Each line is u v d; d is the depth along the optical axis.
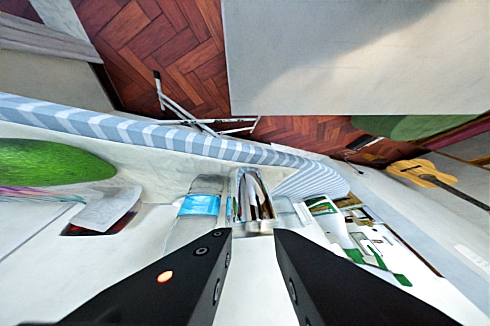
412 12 0.076
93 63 0.548
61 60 0.454
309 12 0.073
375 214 0.988
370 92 0.119
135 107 0.785
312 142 1.220
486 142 1.150
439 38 0.087
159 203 0.316
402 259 2.414
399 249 2.481
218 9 0.472
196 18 0.487
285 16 0.074
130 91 0.702
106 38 0.517
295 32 0.080
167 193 0.254
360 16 0.076
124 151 0.131
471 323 1.726
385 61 0.097
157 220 0.318
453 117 0.592
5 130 0.099
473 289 0.555
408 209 0.911
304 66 0.097
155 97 0.740
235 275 0.277
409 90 0.120
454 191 1.127
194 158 0.151
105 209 0.190
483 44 0.092
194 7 0.464
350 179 1.150
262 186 0.140
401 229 0.791
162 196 0.267
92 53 0.533
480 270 0.581
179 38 0.532
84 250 0.236
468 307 1.769
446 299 1.926
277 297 0.269
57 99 0.473
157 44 0.543
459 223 1.011
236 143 0.156
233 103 0.119
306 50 0.088
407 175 1.372
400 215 0.811
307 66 0.097
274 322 0.237
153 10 0.463
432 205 1.181
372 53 0.092
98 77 0.584
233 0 0.067
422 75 0.109
